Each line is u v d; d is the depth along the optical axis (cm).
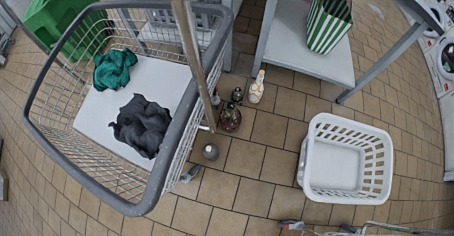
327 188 92.0
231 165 96.9
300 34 95.5
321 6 65.7
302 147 95.6
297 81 113.4
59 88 112.7
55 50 42.6
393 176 92.6
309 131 76.1
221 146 100.0
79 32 89.8
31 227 69.4
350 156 97.5
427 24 28.2
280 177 94.9
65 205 83.4
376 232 80.4
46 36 76.2
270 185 93.6
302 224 72.5
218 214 88.6
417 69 128.2
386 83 117.0
